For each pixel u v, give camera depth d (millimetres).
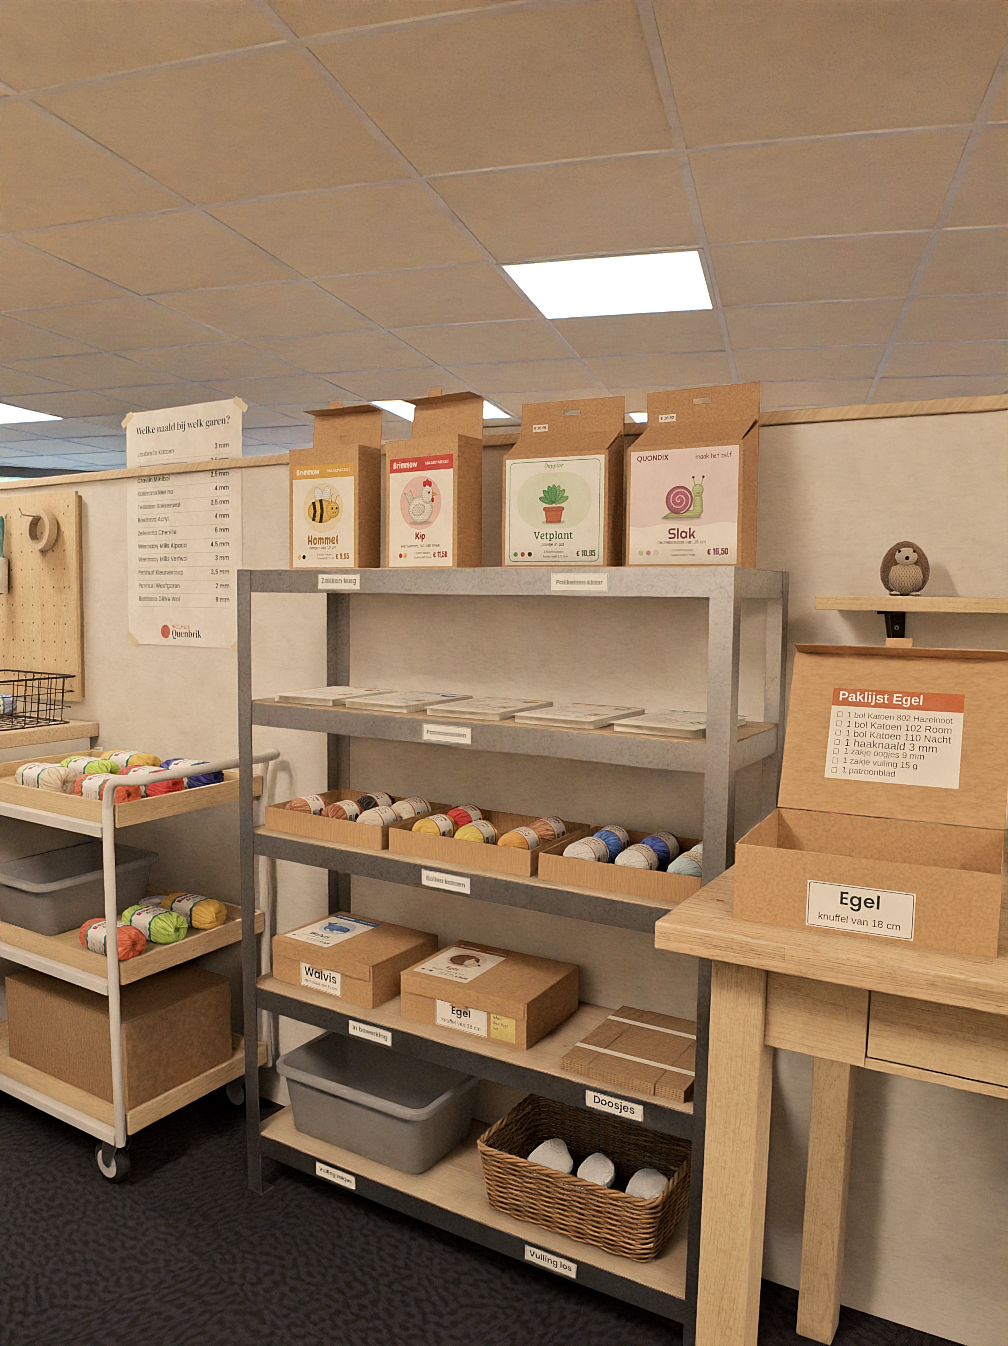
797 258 2841
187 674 2450
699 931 1047
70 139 2097
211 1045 2244
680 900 1522
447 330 3705
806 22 1638
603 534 1664
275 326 3656
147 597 2509
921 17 1606
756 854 1068
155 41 1713
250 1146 2008
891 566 1481
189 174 2294
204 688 2421
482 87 1889
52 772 2120
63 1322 1615
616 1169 1857
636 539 1629
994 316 3361
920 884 990
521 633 1944
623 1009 1832
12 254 2831
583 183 2344
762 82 1847
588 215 2547
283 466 2242
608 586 1516
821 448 1624
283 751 2295
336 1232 1890
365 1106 1884
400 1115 1819
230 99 1933
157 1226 1890
